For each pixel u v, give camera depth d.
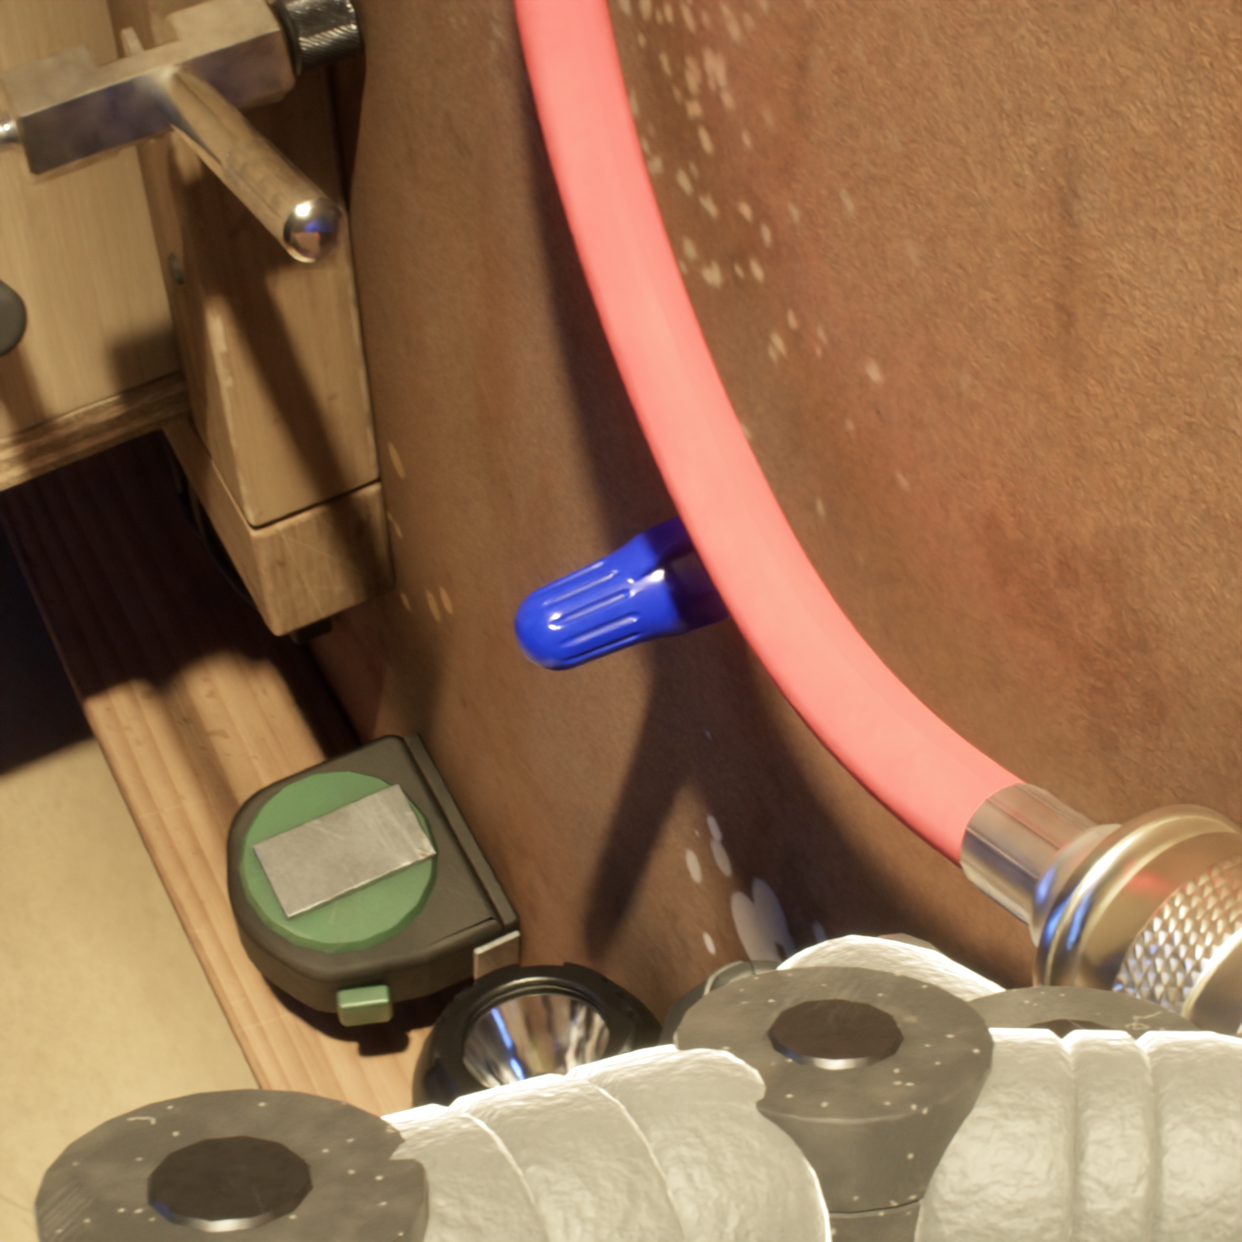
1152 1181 0.123
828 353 0.269
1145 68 0.183
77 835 0.756
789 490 0.298
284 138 0.436
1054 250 0.210
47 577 0.772
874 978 0.139
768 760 0.350
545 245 0.352
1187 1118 0.123
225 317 0.465
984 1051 0.129
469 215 0.384
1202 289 0.189
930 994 0.137
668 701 0.387
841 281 0.257
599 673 0.422
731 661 0.348
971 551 0.254
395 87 0.395
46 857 0.750
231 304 0.463
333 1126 0.120
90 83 0.374
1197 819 0.202
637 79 0.289
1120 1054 0.128
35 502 0.797
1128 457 0.212
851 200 0.246
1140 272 0.197
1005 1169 0.123
